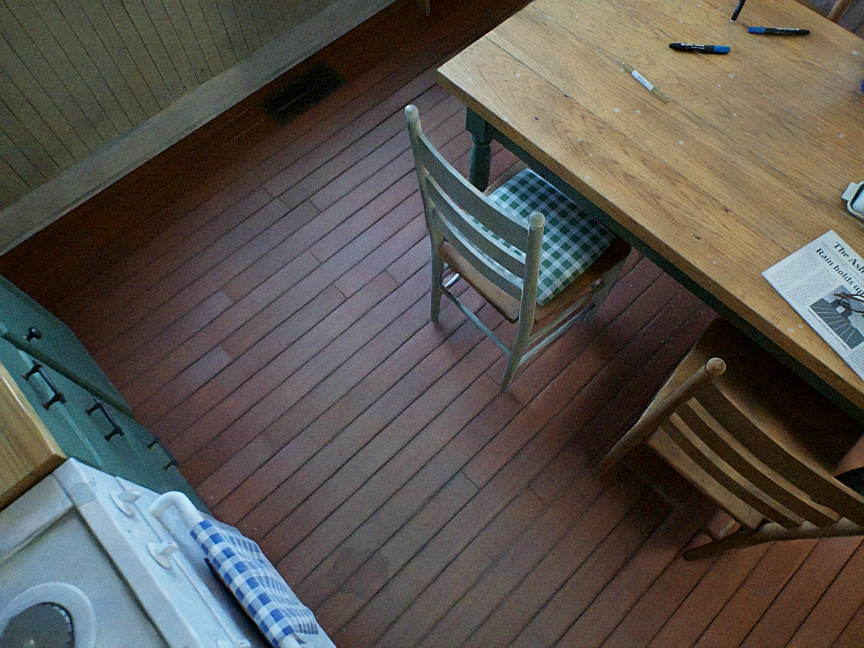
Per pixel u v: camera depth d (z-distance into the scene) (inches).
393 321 79.79
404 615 65.17
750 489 46.00
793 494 40.93
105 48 76.84
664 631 64.21
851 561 66.80
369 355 77.70
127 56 79.42
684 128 53.91
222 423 74.25
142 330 79.60
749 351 58.15
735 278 47.59
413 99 95.63
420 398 75.22
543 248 61.79
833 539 67.78
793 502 41.67
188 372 77.08
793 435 54.73
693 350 58.27
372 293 81.40
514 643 63.92
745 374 57.19
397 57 99.43
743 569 66.61
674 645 63.65
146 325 79.89
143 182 89.59
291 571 67.16
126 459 51.26
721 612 64.88
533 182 65.30
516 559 67.35
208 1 82.21
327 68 98.56
